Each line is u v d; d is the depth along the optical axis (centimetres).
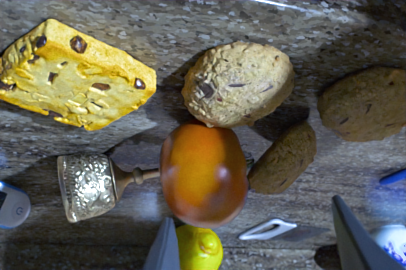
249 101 27.7
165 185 31.3
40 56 24.4
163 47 27.1
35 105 28.6
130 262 63.0
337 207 16.2
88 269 60.8
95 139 36.4
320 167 44.5
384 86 29.4
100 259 61.8
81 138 36.1
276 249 71.2
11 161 38.8
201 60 27.4
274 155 33.2
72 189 34.9
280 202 52.7
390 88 29.4
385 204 55.9
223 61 26.3
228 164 29.8
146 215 53.4
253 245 68.9
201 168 29.5
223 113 28.8
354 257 14.6
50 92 27.1
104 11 24.2
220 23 25.6
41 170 40.8
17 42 25.1
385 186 50.4
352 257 14.9
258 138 38.2
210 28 25.9
